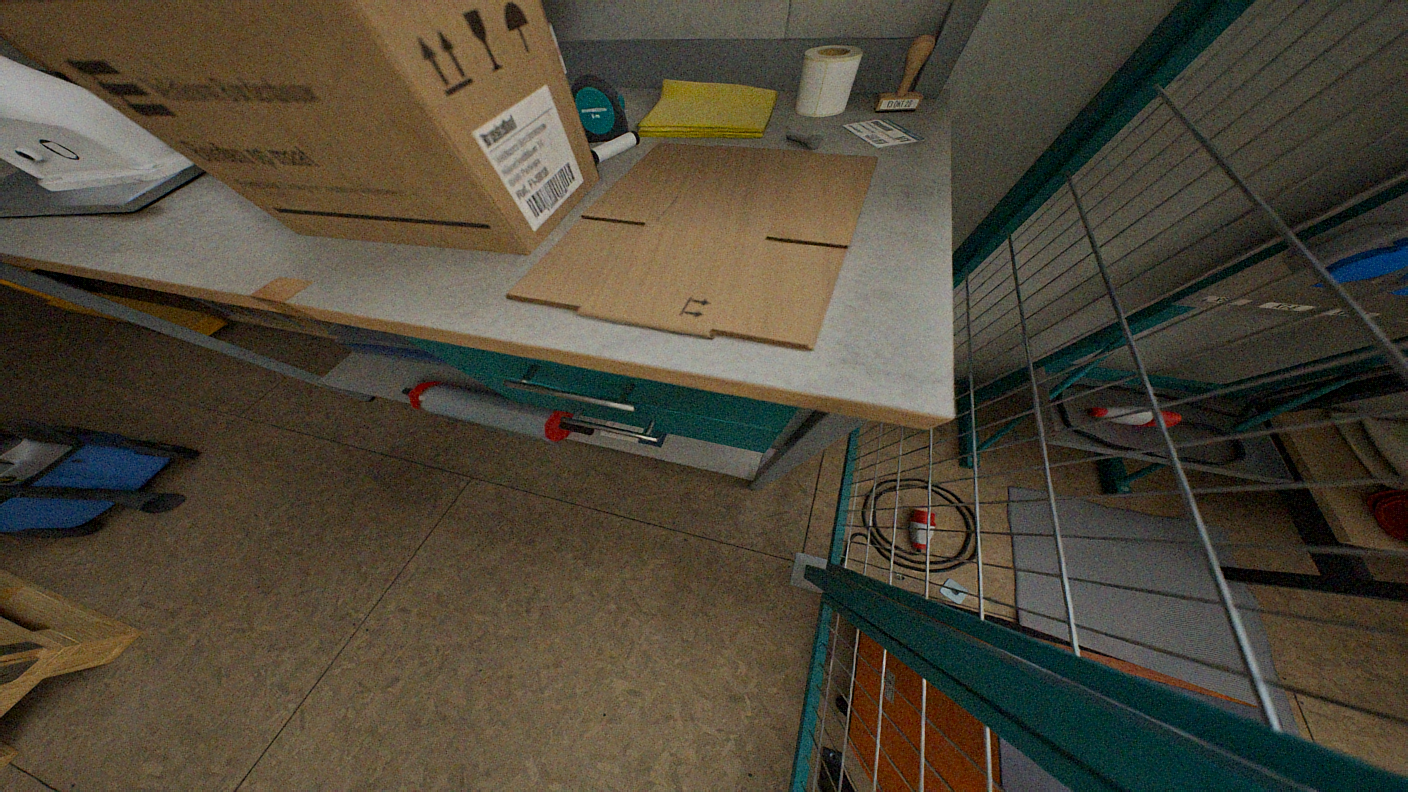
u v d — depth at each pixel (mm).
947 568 901
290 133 237
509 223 284
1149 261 647
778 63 482
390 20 175
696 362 236
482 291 290
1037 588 870
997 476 1034
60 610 946
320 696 830
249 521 1079
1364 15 356
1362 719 718
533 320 268
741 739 750
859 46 447
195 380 1422
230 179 294
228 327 1596
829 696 782
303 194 295
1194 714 189
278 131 237
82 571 1021
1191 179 517
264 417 1299
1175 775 181
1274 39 383
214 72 206
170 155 432
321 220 325
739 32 481
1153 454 744
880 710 459
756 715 770
